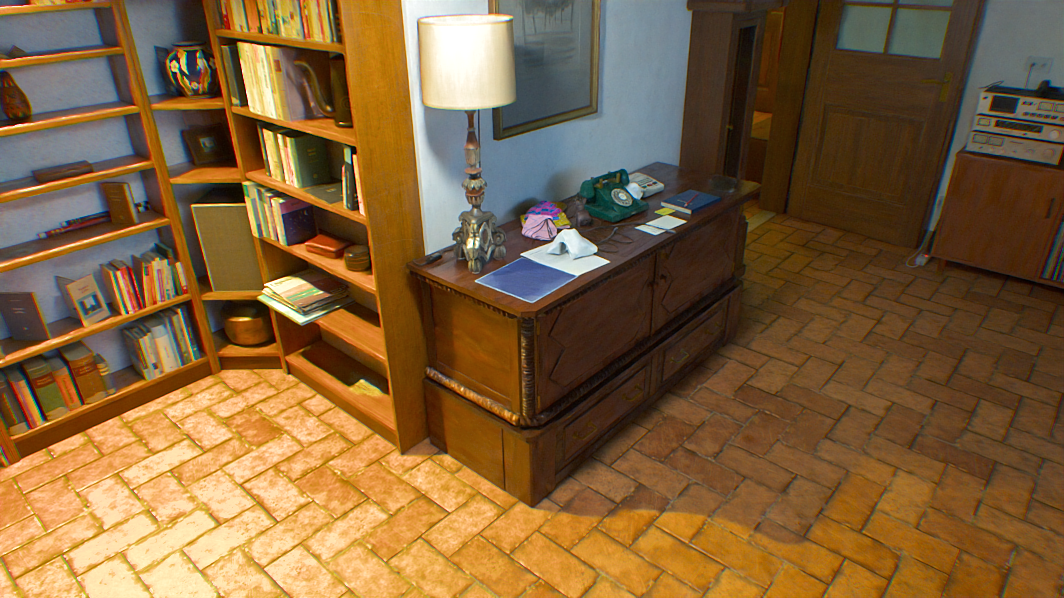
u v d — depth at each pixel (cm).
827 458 251.8
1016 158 346.3
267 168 254.2
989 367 304.0
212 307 315.7
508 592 201.2
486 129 236.1
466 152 205.2
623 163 307.6
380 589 202.4
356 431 268.8
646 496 235.8
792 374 301.1
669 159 337.7
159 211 274.9
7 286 250.6
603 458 253.4
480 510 230.7
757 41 325.7
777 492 236.8
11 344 250.6
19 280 253.1
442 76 184.4
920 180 403.7
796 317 346.7
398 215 220.0
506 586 203.1
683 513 228.5
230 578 206.1
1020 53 358.1
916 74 385.7
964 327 335.9
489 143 239.3
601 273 215.9
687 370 297.5
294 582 204.8
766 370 304.2
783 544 216.0
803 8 418.8
